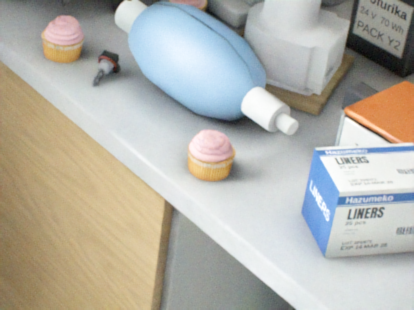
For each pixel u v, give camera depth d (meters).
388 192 1.354
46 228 1.841
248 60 1.554
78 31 1.699
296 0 1.641
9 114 1.828
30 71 1.695
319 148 1.407
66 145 1.715
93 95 1.642
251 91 1.545
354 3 1.793
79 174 1.710
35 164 1.808
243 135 1.596
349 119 1.517
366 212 1.365
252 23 1.683
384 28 1.764
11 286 2.006
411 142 1.462
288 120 1.516
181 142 1.566
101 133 1.590
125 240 1.661
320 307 1.325
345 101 1.578
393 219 1.381
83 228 1.747
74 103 1.624
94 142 1.650
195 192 1.476
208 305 1.729
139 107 1.628
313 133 1.619
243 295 1.779
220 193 1.480
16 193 1.888
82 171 1.700
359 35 1.806
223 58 1.547
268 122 1.522
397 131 1.480
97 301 1.779
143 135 1.571
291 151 1.576
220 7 1.860
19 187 1.874
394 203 1.367
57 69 1.690
